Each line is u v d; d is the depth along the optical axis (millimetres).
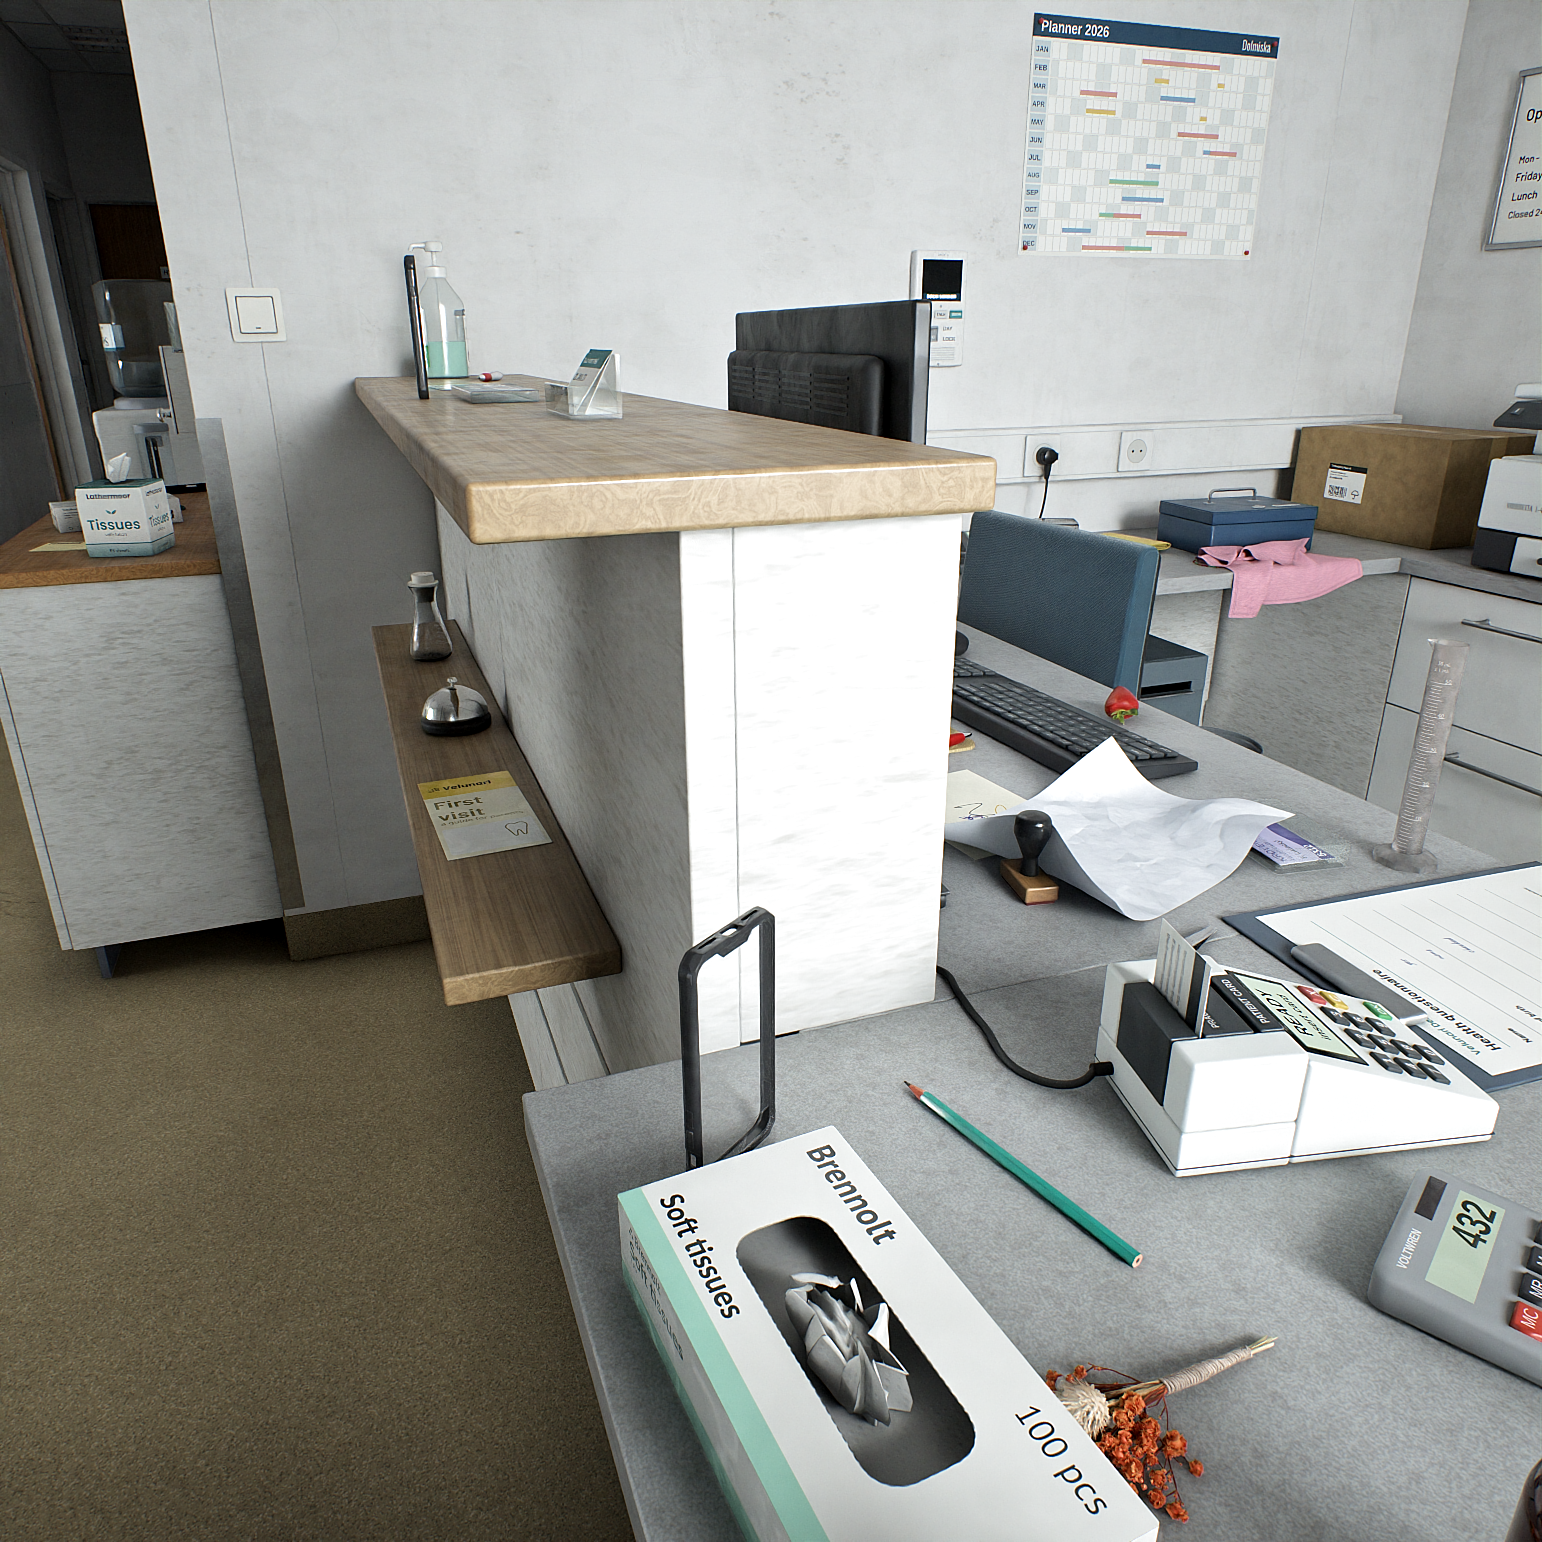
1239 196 2415
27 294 6047
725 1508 437
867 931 728
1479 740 2166
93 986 2179
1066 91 2207
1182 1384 477
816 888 703
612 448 684
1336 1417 472
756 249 2108
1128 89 2249
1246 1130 599
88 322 7267
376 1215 1606
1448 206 2557
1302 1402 479
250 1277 1501
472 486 533
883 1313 449
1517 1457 454
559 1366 1368
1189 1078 582
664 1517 434
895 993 754
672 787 681
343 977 2204
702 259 2080
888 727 681
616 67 1925
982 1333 453
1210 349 2521
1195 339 2499
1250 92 2342
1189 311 2470
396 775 2209
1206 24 2261
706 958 551
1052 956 823
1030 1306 527
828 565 632
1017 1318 521
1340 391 2685
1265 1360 499
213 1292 1477
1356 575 2226
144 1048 1987
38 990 2166
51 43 6222
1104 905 896
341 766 2166
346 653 2099
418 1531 1179
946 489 619
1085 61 2200
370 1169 1695
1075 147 2252
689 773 646
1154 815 1059
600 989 1029
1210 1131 597
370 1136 1765
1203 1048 591
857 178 2127
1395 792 2361
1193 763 1157
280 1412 1311
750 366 1202
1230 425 2542
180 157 1758
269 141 1791
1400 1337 509
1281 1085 591
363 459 1996
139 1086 1886
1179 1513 431
